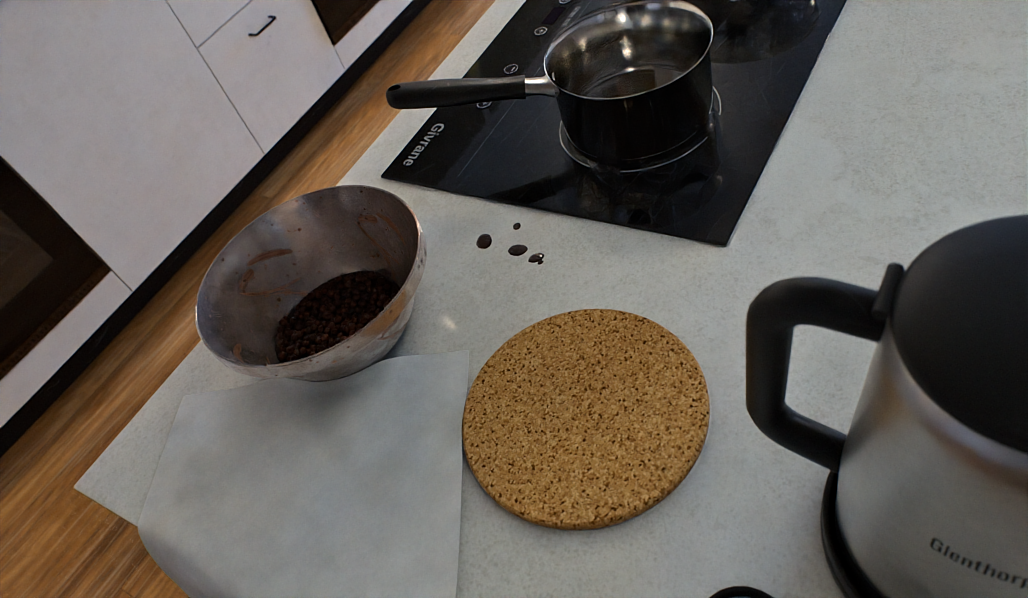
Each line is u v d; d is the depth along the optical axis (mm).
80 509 1916
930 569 365
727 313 613
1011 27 736
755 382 423
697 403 557
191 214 2352
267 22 2424
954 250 335
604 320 627
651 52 815
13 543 1903
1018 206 606
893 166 665
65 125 1982
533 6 987
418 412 629
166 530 618
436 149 847
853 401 538
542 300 672
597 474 542
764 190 686
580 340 621
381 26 2846
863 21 801
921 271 334
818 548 483
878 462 362
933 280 328
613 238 697
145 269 2265
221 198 2430
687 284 642
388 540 563
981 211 612
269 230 706
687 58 793
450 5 3069
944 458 312
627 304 645
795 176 687
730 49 823
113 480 669
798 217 657
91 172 2065
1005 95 684
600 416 571
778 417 448
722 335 601
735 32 839
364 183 848
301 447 638
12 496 2003
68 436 2089
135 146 2152
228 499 624
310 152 2663
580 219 724
